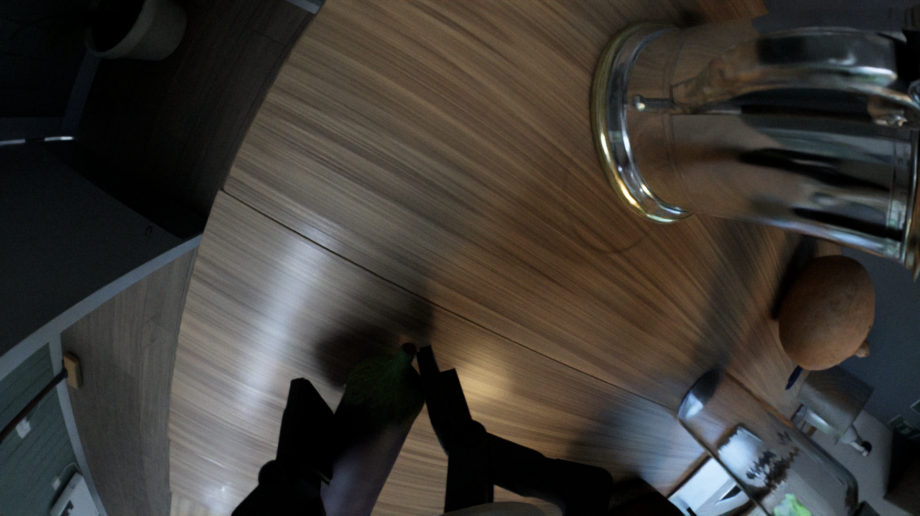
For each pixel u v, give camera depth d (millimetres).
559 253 144
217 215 111
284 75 100
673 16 114
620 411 196
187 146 822
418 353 127
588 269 150
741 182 75
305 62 100
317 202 118
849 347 126
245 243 117
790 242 188
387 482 177
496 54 111
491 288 143
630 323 168
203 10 677
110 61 625
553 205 136
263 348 133
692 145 87
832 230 51
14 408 486
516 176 129
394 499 186
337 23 97
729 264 173
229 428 145
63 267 348
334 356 140
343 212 121
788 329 180
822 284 151
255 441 150
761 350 230
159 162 811
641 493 224
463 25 105
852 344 124
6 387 451
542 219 137
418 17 101
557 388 173
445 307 142
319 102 106
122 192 678
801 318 165
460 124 118
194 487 158
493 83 115
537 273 145
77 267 379
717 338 197
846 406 237
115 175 713
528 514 63
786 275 201
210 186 884
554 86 119
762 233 174
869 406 389
